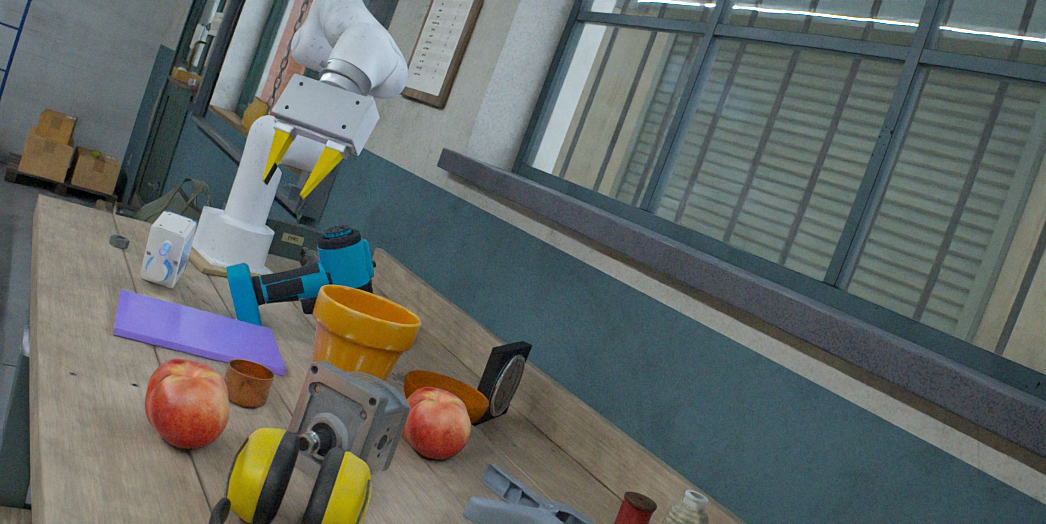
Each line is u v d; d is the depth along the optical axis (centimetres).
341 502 70.6
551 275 142.4
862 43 116.4
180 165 410.8
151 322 109.4
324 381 86.6
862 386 91.1
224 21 382.3
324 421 86.0
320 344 110.4
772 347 102.5
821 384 95.5
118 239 140.4
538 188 146.2
